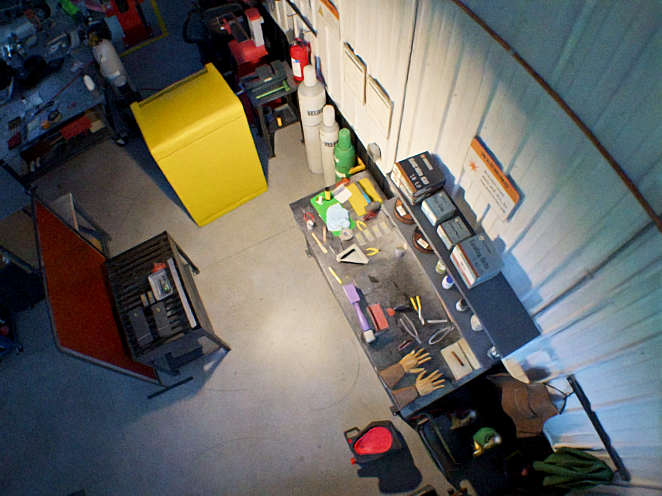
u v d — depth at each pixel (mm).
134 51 5529
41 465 3402
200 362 3825
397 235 3278
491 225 2163
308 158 4381
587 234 1473
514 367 2623
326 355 3835
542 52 1278
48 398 3670
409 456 3474
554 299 1870
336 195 3417
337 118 3774
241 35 3928
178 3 5950
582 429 2069
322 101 3595
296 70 3598
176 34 5616
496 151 1831
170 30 5667
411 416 3608
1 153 3786
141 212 4452
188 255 4241
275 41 4435
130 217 4433
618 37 974
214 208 4219
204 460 3480
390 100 2553
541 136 1504
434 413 3532
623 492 1817
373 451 3144
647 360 1404
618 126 1135
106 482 3371
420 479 3393
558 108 1345
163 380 3760
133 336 3211
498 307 2161
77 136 4565
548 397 2166
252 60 4138
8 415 3584
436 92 2059
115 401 3677
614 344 1578
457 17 1597
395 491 3360
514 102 1556
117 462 3451
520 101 1516
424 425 3131
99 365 2542
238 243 4278
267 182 4544
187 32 5617
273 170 4601
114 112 5058
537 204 1720
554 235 1701
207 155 3565
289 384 3741
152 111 3332
